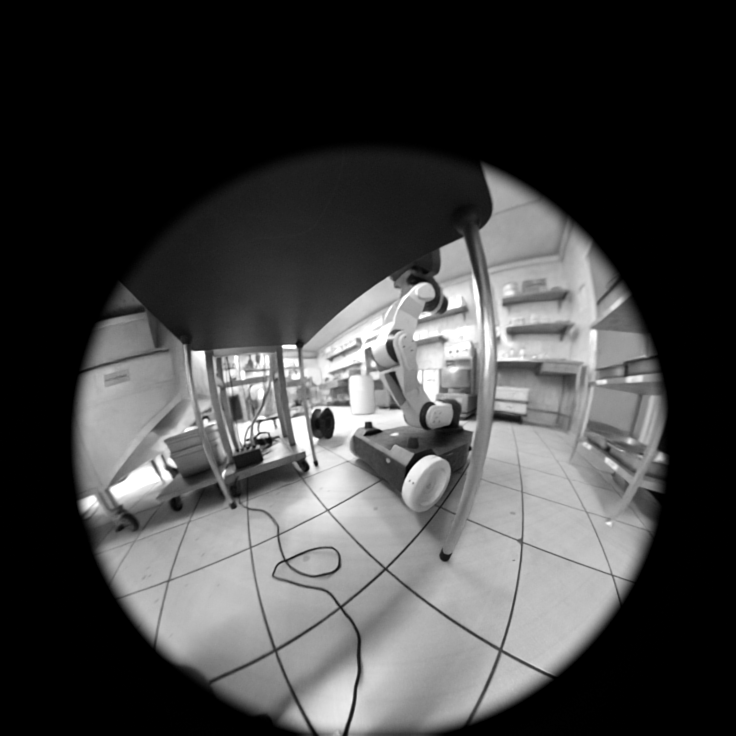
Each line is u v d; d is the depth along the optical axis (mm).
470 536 344
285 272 193
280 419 1010
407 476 434
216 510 447
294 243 130
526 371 1558
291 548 347
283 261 163
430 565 290
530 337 1339
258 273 170
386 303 2881
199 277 110
